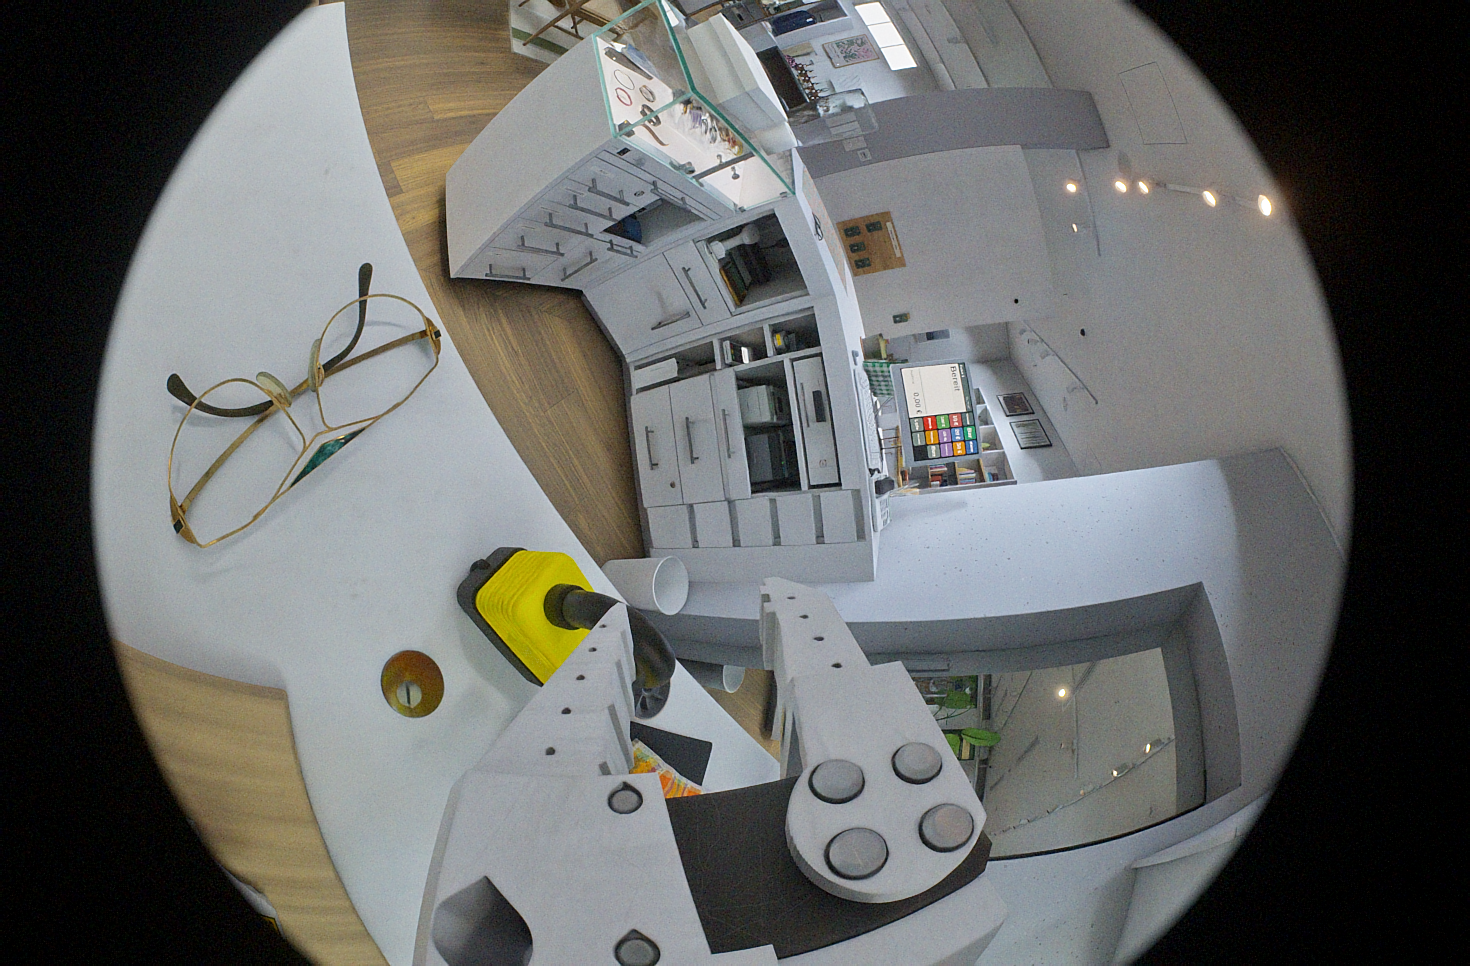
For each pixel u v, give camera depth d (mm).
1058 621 823
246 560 65
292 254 74
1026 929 217
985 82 2105
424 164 773
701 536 1491
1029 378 5234
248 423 69
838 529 1239
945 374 1207
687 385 1464
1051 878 290
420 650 129
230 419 61
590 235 905
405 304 132
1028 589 899
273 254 65
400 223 760
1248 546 410
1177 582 581
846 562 1234
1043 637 880
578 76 530
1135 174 917
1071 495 1046
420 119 689
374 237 110
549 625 132
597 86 526
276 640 71
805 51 3844
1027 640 911
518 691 169
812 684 51
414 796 101
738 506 1406
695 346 1465
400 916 54
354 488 113
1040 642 897
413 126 677
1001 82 1831
